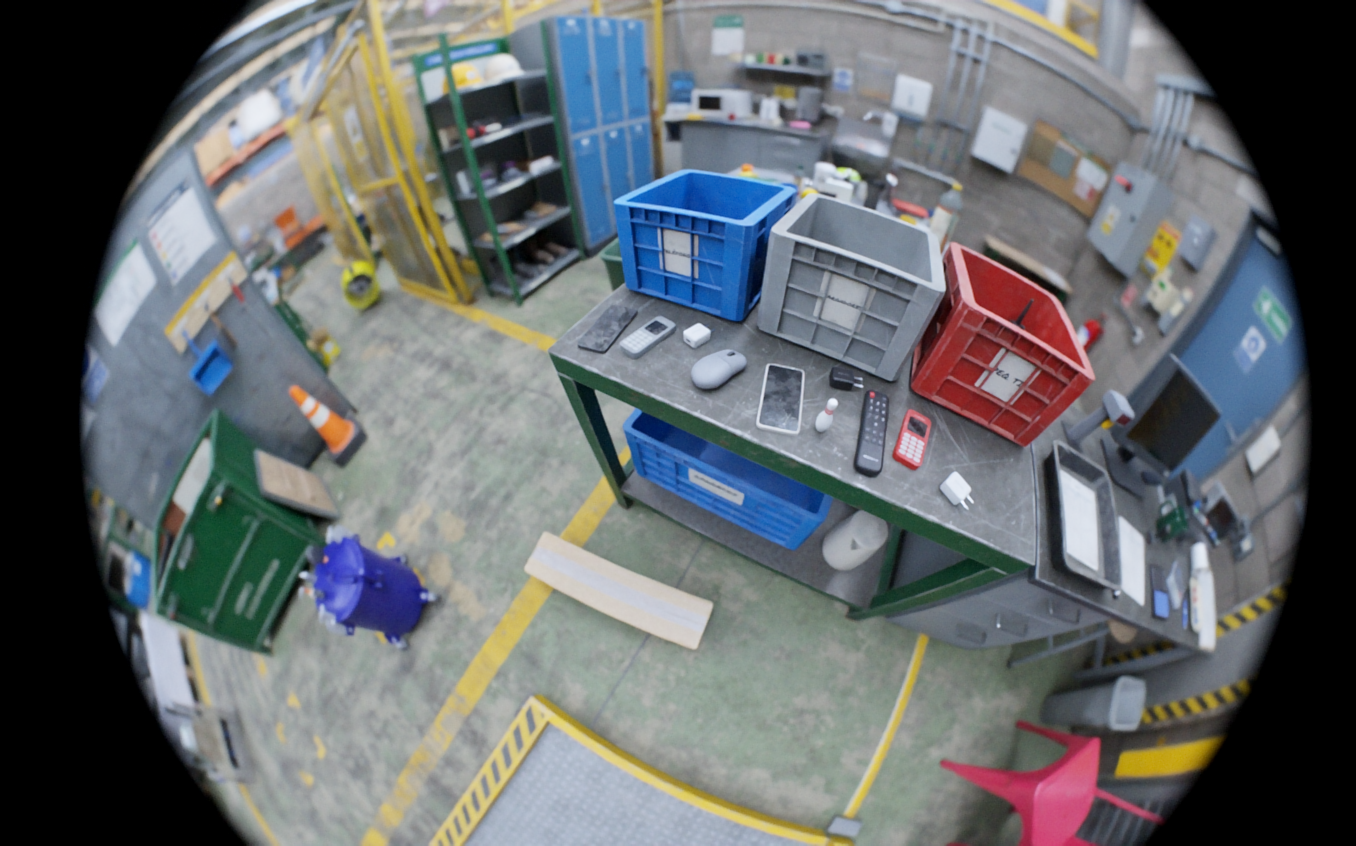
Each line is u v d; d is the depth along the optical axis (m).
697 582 1.138
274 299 1.190
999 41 0.908
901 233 0.607
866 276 0.488
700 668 0.965
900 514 0.481
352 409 1.542
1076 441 0.553
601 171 2.042
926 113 1.806
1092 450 0.549
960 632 0.773
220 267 0.474
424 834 0.425
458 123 1.074
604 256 1.477
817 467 0.504
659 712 0.875
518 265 2.094
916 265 0.617
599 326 0.683
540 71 1.229
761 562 1.005
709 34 2.007
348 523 1.172
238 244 2.371
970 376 0.499
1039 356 0.391
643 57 1.666
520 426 1.524
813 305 0.581
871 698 0.865
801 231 0.616
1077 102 0.842
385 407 1.605
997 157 1.641
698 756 0.786
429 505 1.269
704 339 0.651
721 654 0.992
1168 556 0.328
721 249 0.586
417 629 0.953
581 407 0.781
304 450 1.263
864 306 0.528
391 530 1.182
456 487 1.329
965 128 1.691
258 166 1.955
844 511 1.096
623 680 0.935
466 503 1.287
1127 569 0.356
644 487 1.155
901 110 1.847
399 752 0.631
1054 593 0.393
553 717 0.780
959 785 0.586
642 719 0.859
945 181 2.135
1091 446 0.557
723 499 0.991
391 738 0.658
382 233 1.966
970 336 0.442
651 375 0.613
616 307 0.721
